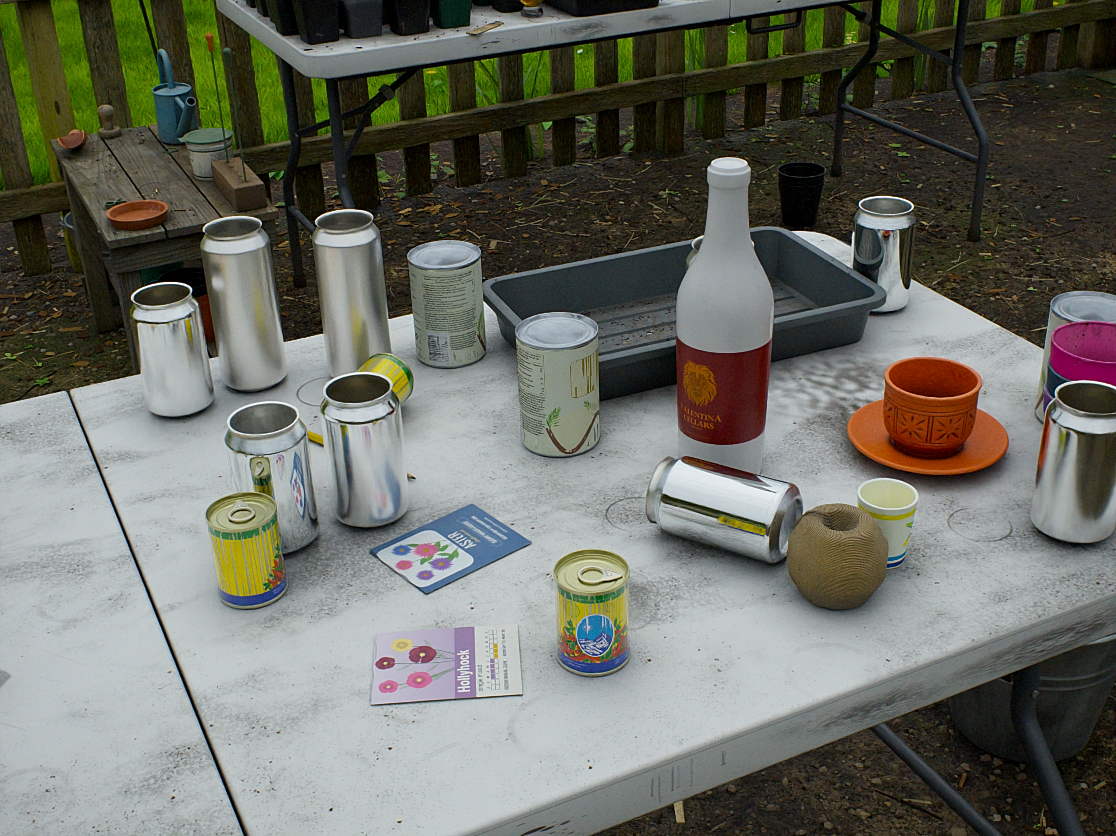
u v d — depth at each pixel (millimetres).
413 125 3908
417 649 1041
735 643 1039
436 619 1076
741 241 1137
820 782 1955
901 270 1508
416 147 3983
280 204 4054
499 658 1028
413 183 4025
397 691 1000
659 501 1134
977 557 1126
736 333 1149
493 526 1184
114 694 1010
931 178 4116
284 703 995
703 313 1148
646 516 1194
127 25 6097
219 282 1356
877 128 4546
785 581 1105
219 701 999
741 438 1201
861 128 4560
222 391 1424
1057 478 1109
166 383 1346
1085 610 1075
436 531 1180
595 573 1003
